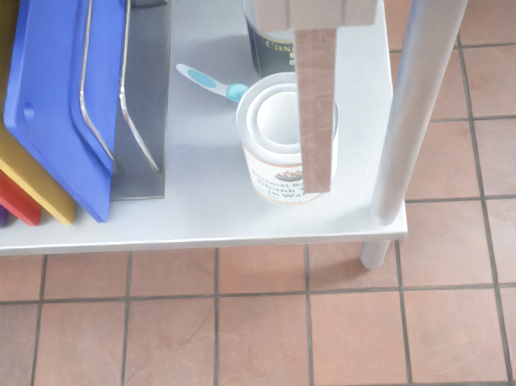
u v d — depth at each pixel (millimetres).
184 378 1087
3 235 940
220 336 1107
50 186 849
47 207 853
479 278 1102
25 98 668
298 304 1115
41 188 820
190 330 1116
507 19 1283
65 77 783
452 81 1245
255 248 1159
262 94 825
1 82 725
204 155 957
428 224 1145
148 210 933
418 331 1079
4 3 741
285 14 316
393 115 623
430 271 1114
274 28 326
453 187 1166
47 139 720
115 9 1009
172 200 935
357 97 968
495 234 1127
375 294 1109
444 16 464
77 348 1123
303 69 381
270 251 1154
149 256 1172
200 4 1058
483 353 1057
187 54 1025
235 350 1096
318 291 1122
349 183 919
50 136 729
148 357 1106
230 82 998
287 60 896
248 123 812
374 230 890
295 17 318
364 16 318
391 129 646
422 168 1185
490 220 1137
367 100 965
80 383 1101
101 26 934
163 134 967
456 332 1073
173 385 1085
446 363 1057
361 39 1005
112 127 965
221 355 1096
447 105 1227
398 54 1278
